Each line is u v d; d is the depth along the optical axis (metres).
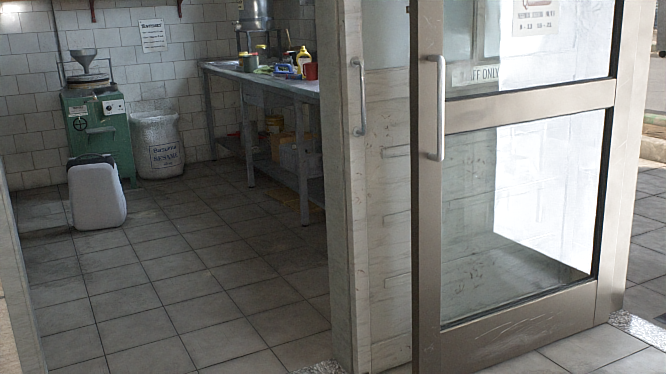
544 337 2.368
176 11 5.033
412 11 1.762
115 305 2.882
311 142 4.447
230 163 5.351
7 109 4.646
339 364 2.333
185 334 2.598
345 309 2.193
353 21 1.845
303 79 3.706
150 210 4.210
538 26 1.984
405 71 1.975
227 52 5.314
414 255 1.992
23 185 4.831
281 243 3.527
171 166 4.904
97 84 4.481
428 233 1.963
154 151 4.815
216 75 4.885
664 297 2.717
